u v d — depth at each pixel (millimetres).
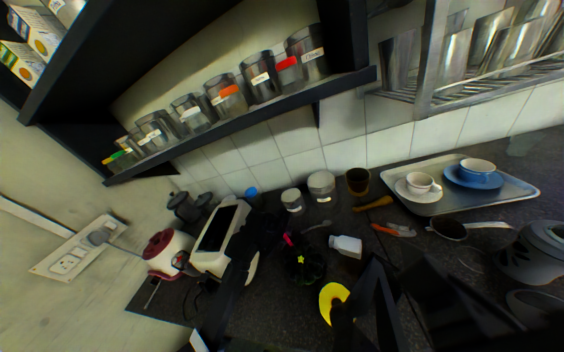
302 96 282
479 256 285
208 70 481
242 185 813
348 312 86
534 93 400
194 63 470
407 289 62
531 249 202
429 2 158
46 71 289
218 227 450
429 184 428
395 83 351
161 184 804
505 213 322
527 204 317
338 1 233
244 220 476
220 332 209
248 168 731
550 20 242
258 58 340
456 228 334
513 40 190
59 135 449
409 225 397
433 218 364
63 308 392
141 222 660
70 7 258
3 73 364
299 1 355
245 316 367
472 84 237
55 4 250
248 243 279
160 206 767
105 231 511
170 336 628
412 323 253
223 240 396
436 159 523
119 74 412
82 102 448
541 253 192
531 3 247
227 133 349
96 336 434
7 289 322
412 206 436
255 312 367
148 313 465
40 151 426
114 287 511
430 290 55
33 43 270
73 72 307
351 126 548
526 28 177
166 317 433
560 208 285
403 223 409
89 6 215
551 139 413
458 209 359
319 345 277
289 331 312
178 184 872
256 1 362
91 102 480
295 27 390
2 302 311
